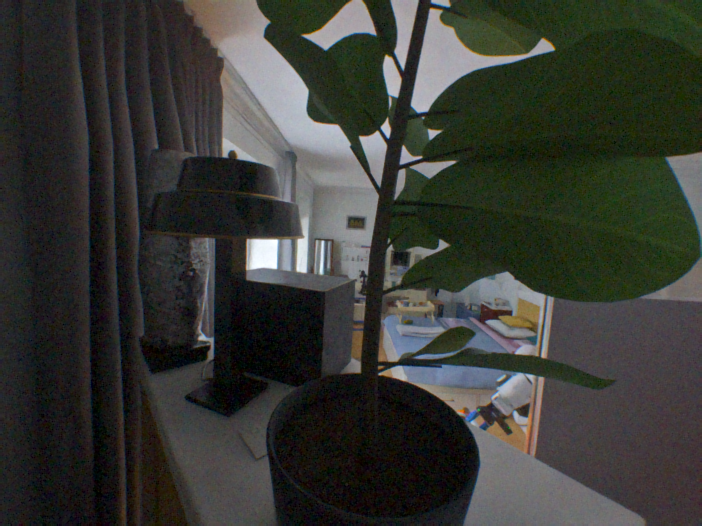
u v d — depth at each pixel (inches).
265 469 17.05
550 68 8.95
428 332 150.04
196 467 16.94
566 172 12.47
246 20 44.69
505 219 12.95
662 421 24.93
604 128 10.19
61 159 24.58
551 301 24.32
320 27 14.81
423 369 121.32
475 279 17.54
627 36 7.94
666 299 23.99
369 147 112.57
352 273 241.33
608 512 15.49
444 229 13.33
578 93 9.41
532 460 18.79
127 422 31.89
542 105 9.90
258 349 27.02
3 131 25.09
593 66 8.71
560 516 15.13
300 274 31.38
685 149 10.27
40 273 25.53
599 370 24.61
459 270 14.96
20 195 26.64
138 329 31.80
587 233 12.91
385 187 12.54
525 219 12.88
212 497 15.17
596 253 13.30
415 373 121.53
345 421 15.56
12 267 26.31
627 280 13.61
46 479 27.17
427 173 158.38
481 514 15.01
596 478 25.50
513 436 112.00
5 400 26.32
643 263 13.18
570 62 8.76
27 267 27.55
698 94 8.42
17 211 26.47
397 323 169.02
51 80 24.14
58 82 24.06
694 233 12.58
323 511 9.51
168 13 36.02
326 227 238.17
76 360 26.55
